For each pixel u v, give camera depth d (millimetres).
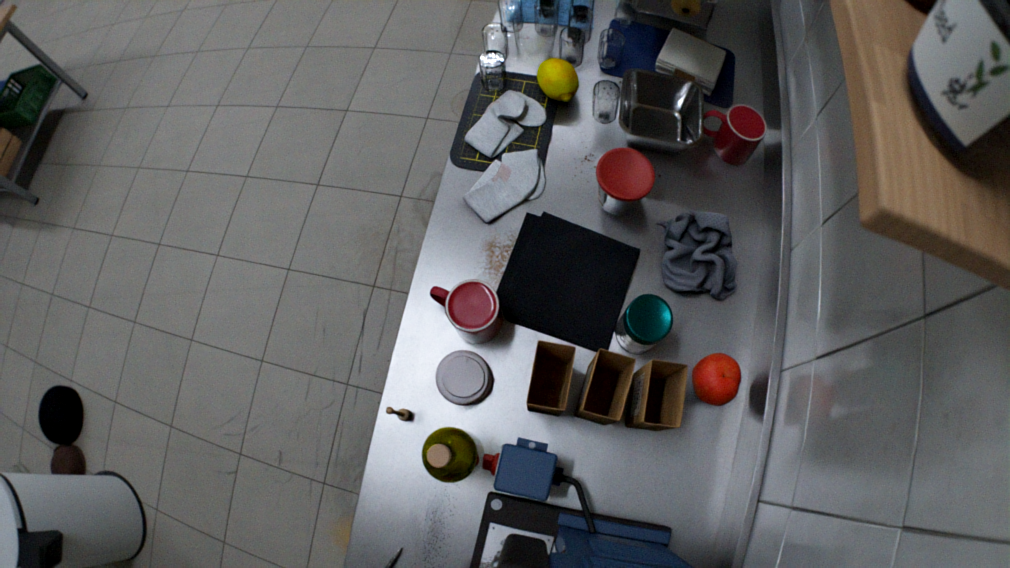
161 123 2040
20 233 2026
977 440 288
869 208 178
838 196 631
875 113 175
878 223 177
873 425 464
